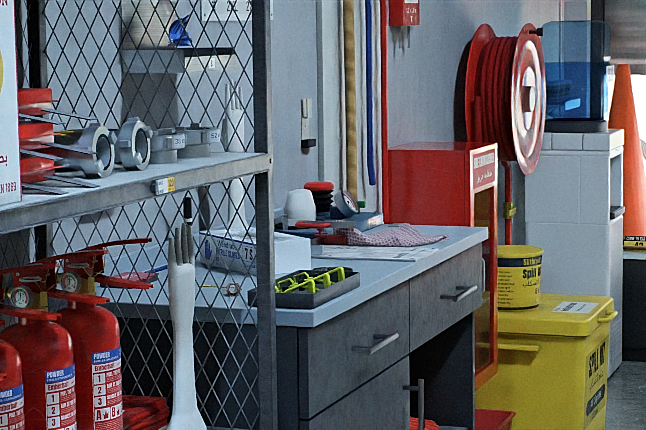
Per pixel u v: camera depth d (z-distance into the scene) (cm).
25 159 217.6
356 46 453.1
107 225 321.5
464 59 565.8
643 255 660.4
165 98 344.5
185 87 353.6
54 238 291.1
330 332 294.9
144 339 294.8
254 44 272.5
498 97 548.4
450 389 399.8
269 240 275.8
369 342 315.9
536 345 516.7
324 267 325.7
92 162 230.0
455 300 358.8
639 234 684.4
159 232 343.5
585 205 624.2
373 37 466.8
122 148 241.2
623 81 685.6
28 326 229.6
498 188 616.0
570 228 627.2
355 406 309.1
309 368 285.2
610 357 631.2
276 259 324.3
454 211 477.1
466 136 571.0
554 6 699.3
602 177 620.7
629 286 664.6
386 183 470.6
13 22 200.1
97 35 315.5
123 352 296.6
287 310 284.3
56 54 300.9
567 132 626.4
